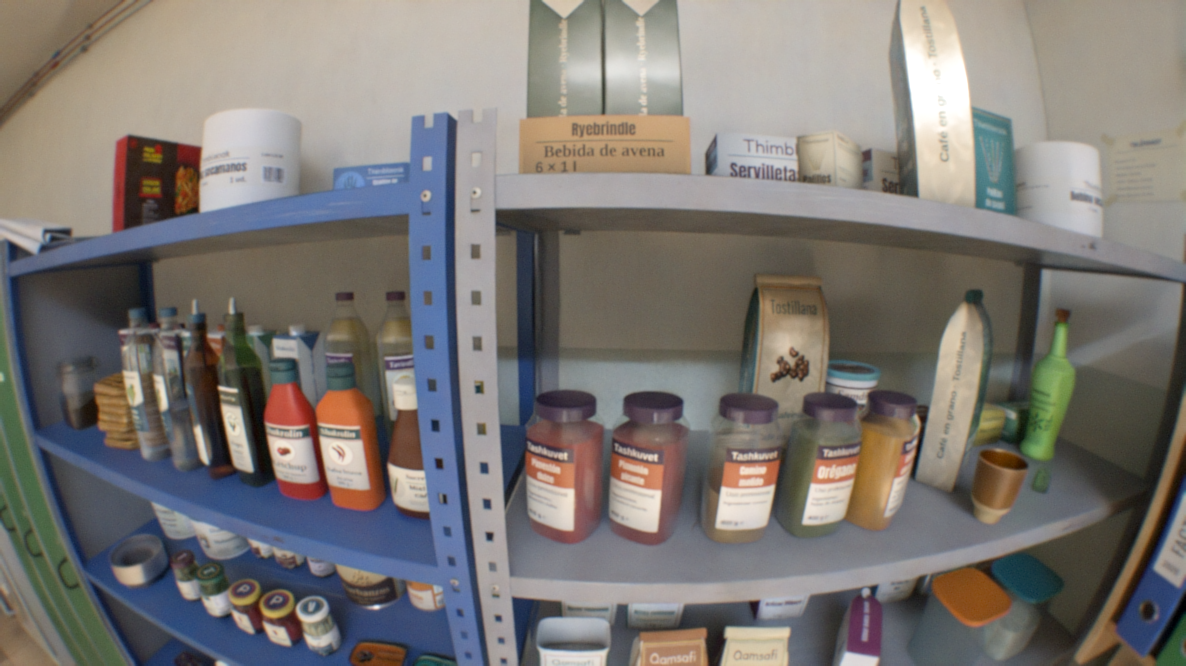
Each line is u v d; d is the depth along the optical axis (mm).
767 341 635
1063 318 495
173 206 661
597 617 757
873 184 499
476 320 377
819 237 678
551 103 379
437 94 777
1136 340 438
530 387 853
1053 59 544
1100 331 539
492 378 385
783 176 519
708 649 680
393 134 798
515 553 464
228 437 535
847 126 711
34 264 450
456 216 364
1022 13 578
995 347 743
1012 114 643
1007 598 449
